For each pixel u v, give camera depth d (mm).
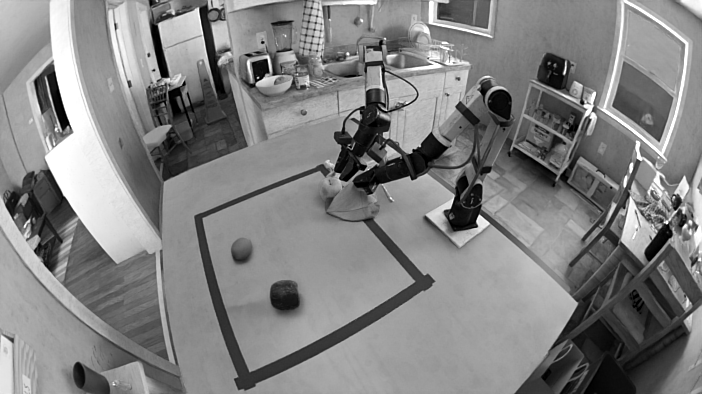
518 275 626
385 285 636
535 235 1646
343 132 738
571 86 1631
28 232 973
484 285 616
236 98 2052
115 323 1107
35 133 1353
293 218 815
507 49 2191
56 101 673
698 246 396
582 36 1383
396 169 668
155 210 1713
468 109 510
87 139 897
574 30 1423
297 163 1040
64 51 495
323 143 1150
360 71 1791
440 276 647
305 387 449
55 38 380
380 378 465
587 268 1371
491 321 539
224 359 481
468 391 422
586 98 1543
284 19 1432
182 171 2369
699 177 556
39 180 1572
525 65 2105
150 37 2611
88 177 1048
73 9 390
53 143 769
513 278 621
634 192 866
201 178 994
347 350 515
